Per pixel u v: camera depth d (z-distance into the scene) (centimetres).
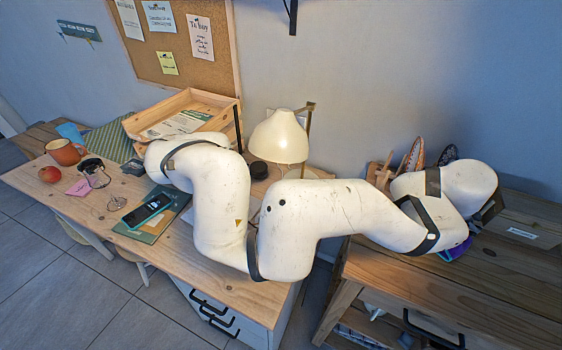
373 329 77.9
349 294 62.6
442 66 59.4
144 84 113.2
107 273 133.3
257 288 61.1
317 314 121.6
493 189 34.7
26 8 114.8
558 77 51.9
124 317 117.4
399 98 68.5
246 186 32.7
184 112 90.2
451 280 52.9
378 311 71.7
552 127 57.8
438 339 50.1
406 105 68.9
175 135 57.0
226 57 83.2
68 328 113.1
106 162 95.9
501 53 53.3
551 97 54.4
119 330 113.3
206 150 30.3
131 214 73.9
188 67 93.5
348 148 86.9
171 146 46.0
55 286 127.1
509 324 46.5
